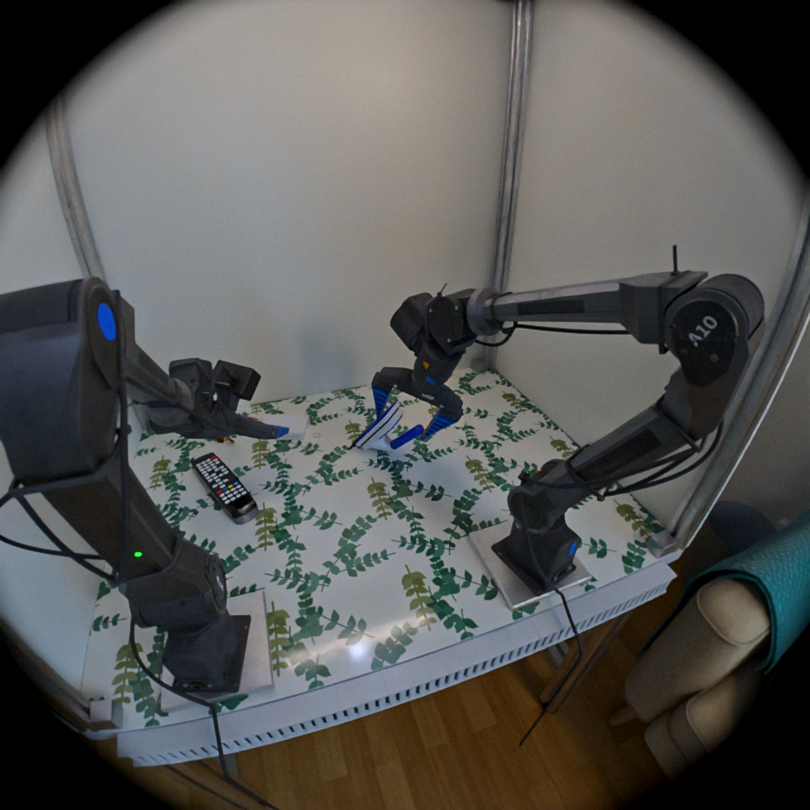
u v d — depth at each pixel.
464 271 0.915
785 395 1.099
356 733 0.948
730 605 0.608
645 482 0.360
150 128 0.591
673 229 0.512
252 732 0.391
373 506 0.664
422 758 0.899
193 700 0.382
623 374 0.653
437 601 0.524
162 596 0.348
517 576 0.541
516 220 0.850
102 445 0.236
